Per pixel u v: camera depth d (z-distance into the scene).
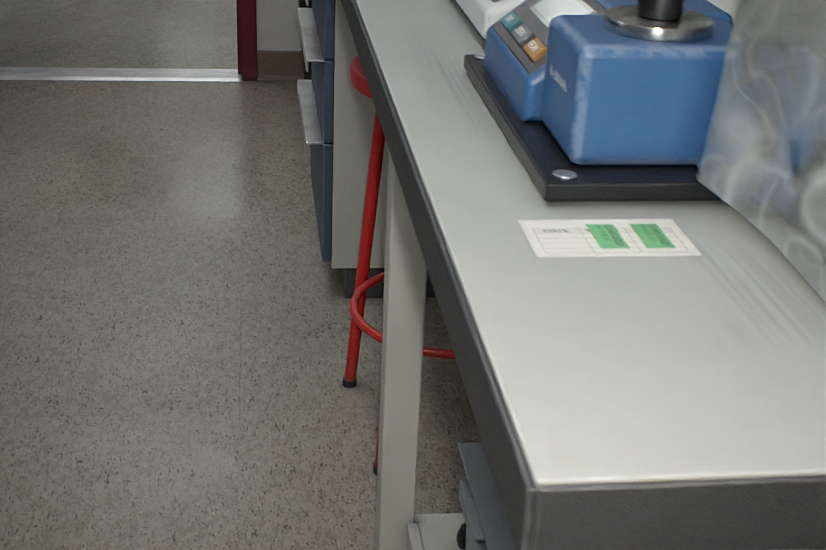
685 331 0.569
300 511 1.849
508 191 0.731
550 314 0.580
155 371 2.222
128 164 3.229
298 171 3.234
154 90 3.868
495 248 0.651
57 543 1.754
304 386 2.195
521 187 0.739
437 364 2.291
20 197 2.980
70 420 2.058
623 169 0.729
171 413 2.092
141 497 1.865
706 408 0.505
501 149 0.803
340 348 2.333
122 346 2.304
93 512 1.825
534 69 0.799
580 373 0.528
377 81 0.974
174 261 2.671
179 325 2.393
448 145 0.806
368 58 1.048
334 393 2.177
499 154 0.794
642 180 0.712
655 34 0.710
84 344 2.305
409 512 1.512
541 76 0.794
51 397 2.124
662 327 0.572
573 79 0.713
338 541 1.785
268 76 4.024
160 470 1.933
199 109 3.703
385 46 1.045
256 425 2.068
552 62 0.763
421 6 1.199
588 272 0.627
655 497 0.457
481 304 0.587
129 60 4.187
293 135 3.510
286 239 2.809
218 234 2.820
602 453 0.470
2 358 2.243
